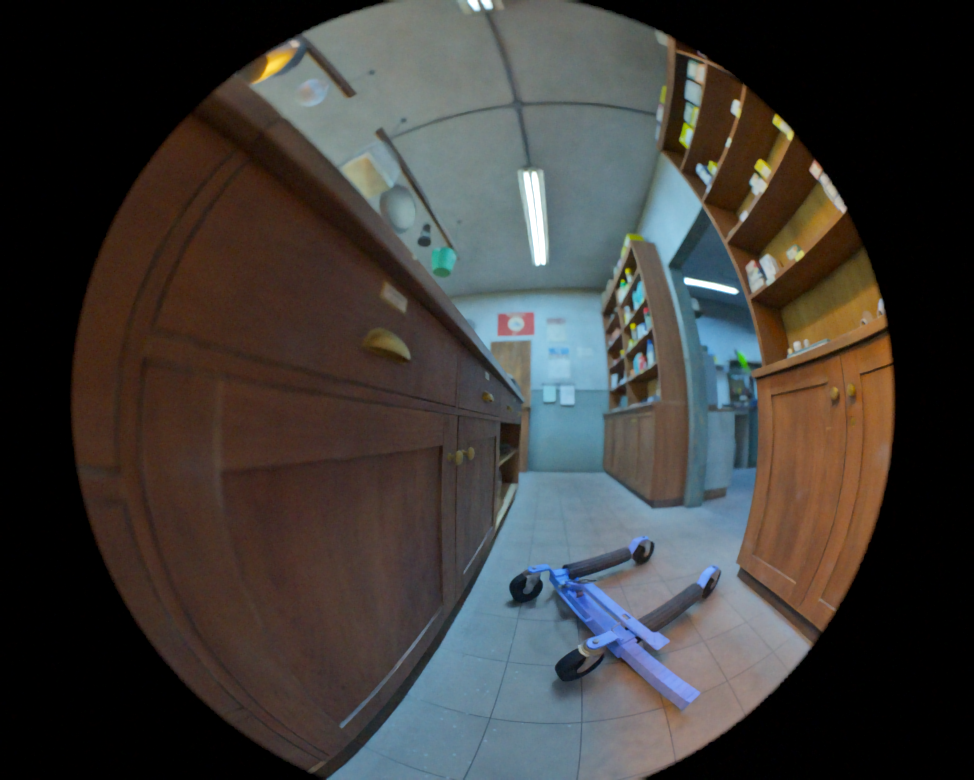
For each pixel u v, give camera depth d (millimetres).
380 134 758
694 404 1375
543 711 193
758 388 492
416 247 2642
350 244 227
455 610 609
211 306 89
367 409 286
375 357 302
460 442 627
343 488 245
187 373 76
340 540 226
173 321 59
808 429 233
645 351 2195
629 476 1997
